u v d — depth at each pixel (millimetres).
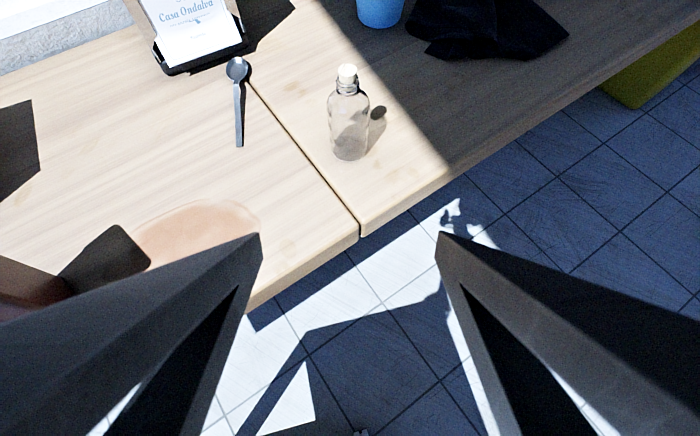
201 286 68
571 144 1501
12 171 356
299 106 391
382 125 377
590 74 408
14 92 406
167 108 392
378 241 1310
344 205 336
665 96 1619
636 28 443
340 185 343
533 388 69
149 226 325
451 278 92
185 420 65
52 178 351
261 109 389
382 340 1152
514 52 413
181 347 75
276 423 1049
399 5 425
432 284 1233
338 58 425
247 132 375
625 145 1496
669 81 1494
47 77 416
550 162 1461
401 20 456
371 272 1256
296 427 1043
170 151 365
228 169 354
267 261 309
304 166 354
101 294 58
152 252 313
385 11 423
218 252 81
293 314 1192
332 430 1039
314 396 1080
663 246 1287
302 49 433
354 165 354
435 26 436
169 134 375
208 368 73
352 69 272
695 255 1270
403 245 1302
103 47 439
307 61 423
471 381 1093
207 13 375
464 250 82
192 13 367
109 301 56
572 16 455
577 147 1494
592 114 1575
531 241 1303
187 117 385
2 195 343
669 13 456
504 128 373
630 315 50
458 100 392
